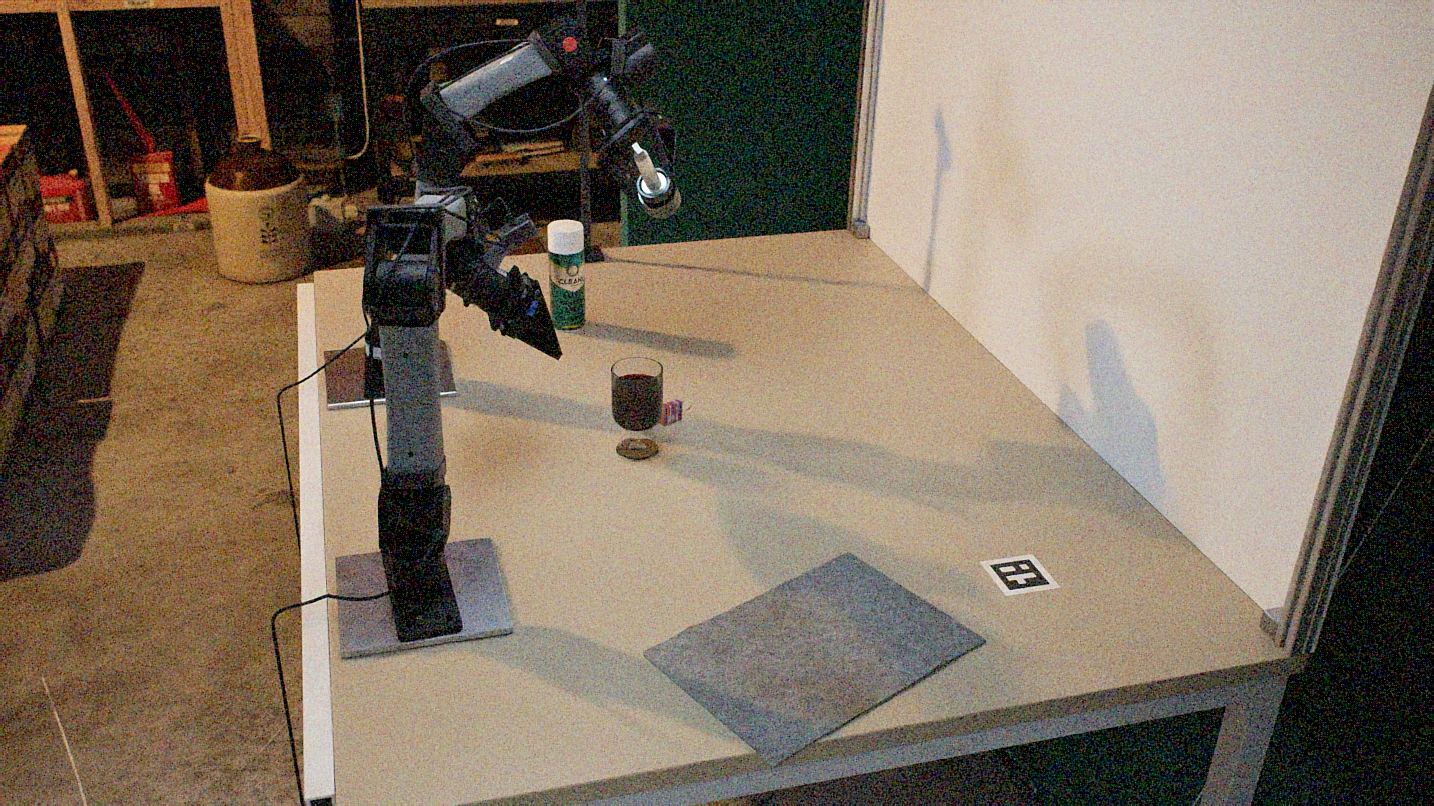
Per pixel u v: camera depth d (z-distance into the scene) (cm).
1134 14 176.6
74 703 270.3
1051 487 188.6
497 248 176.4
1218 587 168.0
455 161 196.6
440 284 150.5
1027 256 211.5
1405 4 132.2
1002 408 209.5
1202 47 163.6
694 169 393.8
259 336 425.6
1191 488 175.7
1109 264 188.9
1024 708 147.7
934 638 156.8
